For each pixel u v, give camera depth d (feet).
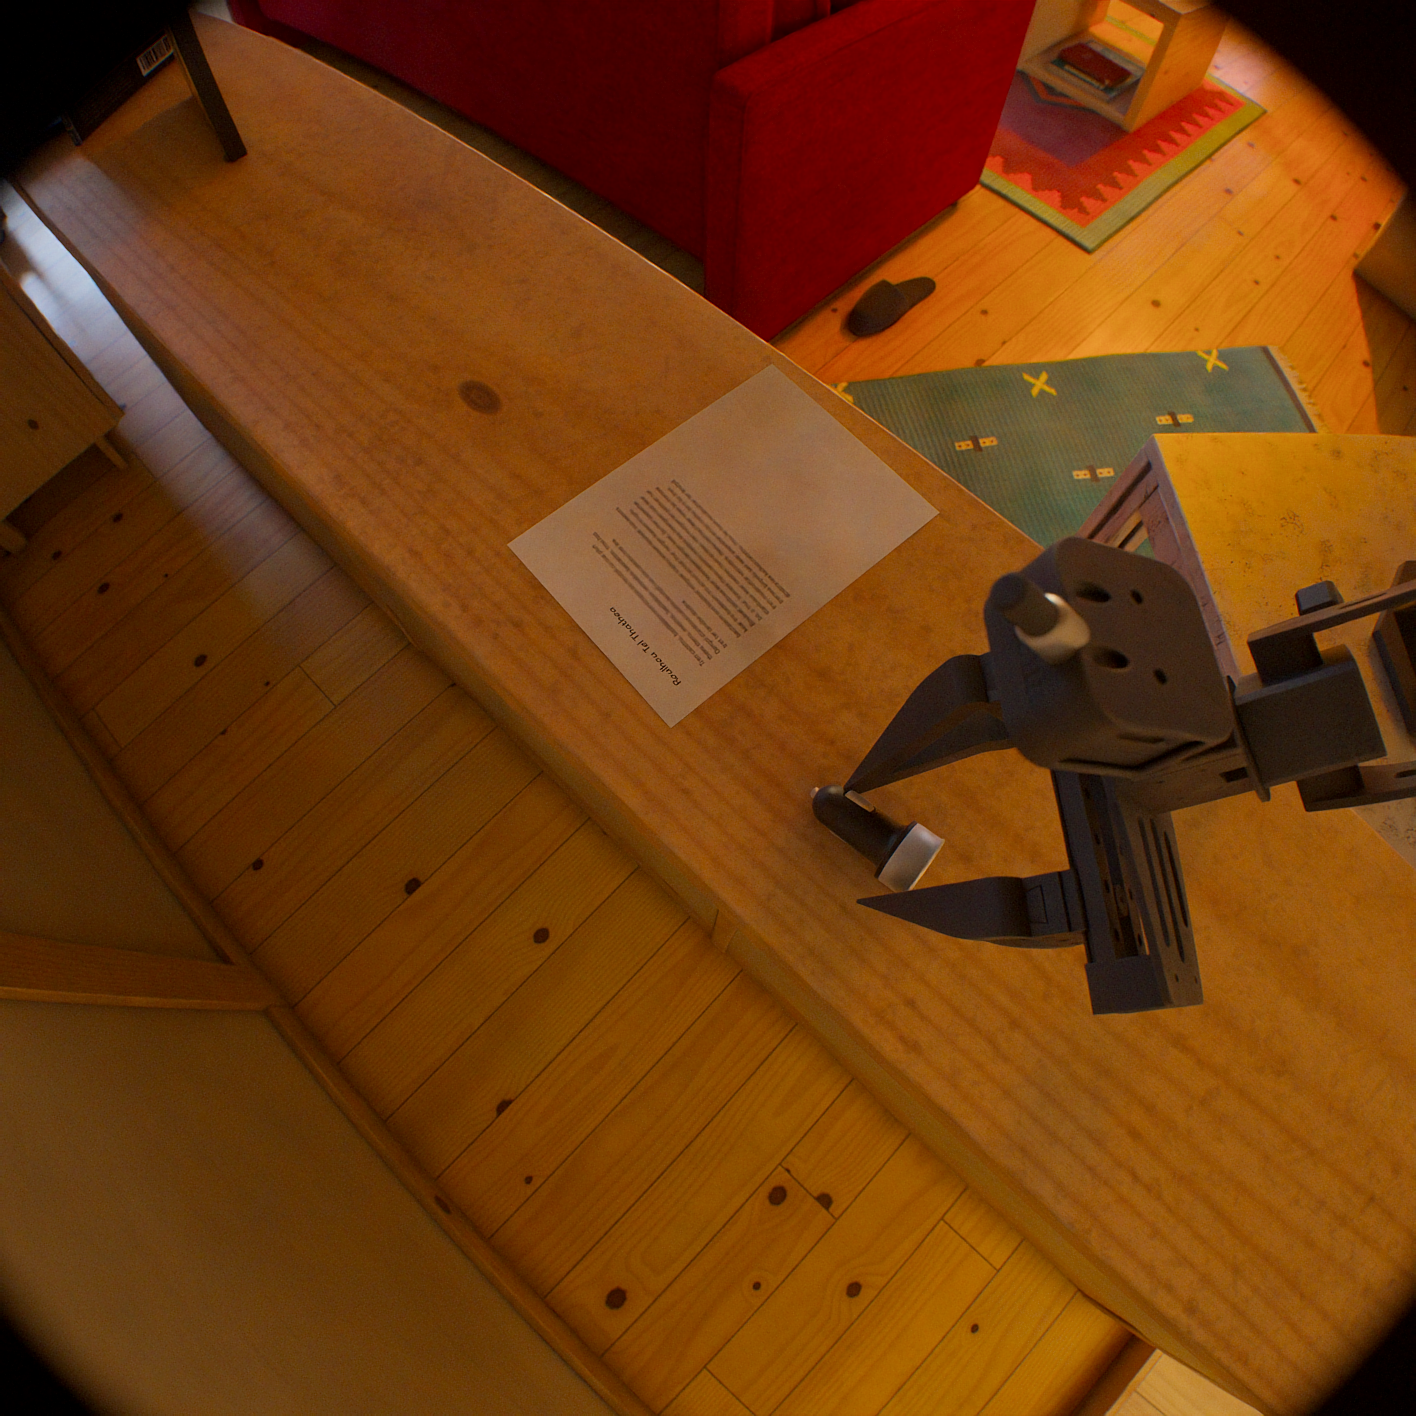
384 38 5.084
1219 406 5.279
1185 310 5.611
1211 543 1.936
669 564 1.241
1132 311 5.581
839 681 1.182
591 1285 3.570
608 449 1.311
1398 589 0.635
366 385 1.354
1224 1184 0.960
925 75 4.203
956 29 4.053
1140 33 7.046
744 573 1.238
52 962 2.441
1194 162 6.239
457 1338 2.768
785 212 4.250
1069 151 6.182
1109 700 0.504
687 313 1.412
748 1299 3.559
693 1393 3.418
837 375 5.294
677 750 1.144
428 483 1.286
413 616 3.373
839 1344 3.494
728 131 3.597
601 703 1.166
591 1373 3.259
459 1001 3.982
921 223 5.547
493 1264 3.439
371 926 4.094
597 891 4.169
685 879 2.911
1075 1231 0.946
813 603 1.222
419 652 4.597
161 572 4.761
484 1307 3.133
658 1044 3.930
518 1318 3.283
